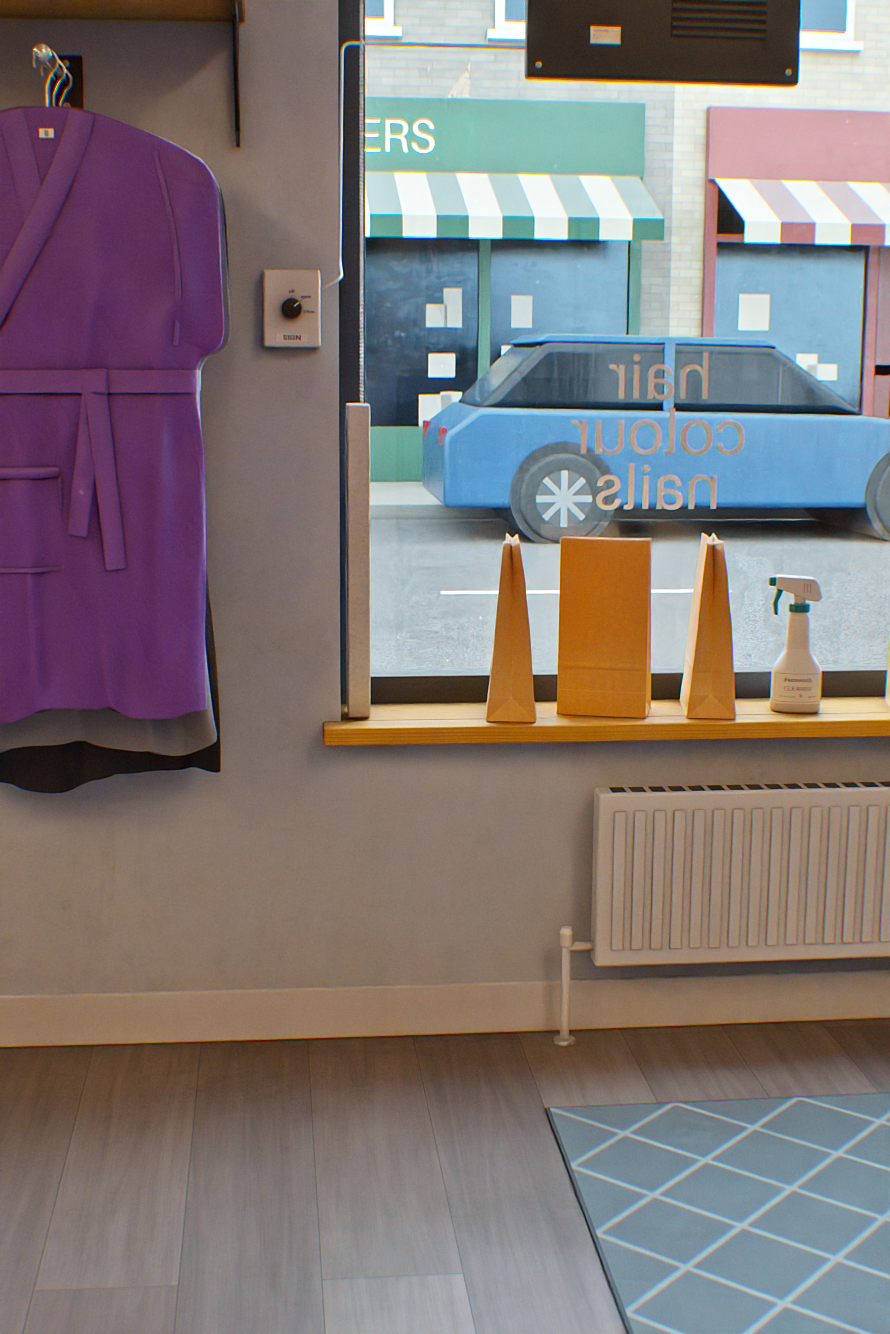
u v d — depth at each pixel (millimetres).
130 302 2478
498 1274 2204
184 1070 2833
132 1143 2566
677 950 2932
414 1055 2903
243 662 2856
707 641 2918
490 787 2937
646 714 2939
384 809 2924
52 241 2446
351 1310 2117
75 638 2554
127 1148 2549
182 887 2912
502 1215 2359
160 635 2553
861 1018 3070
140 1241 2278
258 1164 2503
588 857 2976
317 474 2815
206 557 2820
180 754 2689
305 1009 2959
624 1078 2814
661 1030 3017
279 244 2746
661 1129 2613
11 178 2423
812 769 2990
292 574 2839
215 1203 2385
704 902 2922
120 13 2609
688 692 2940
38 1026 2916
